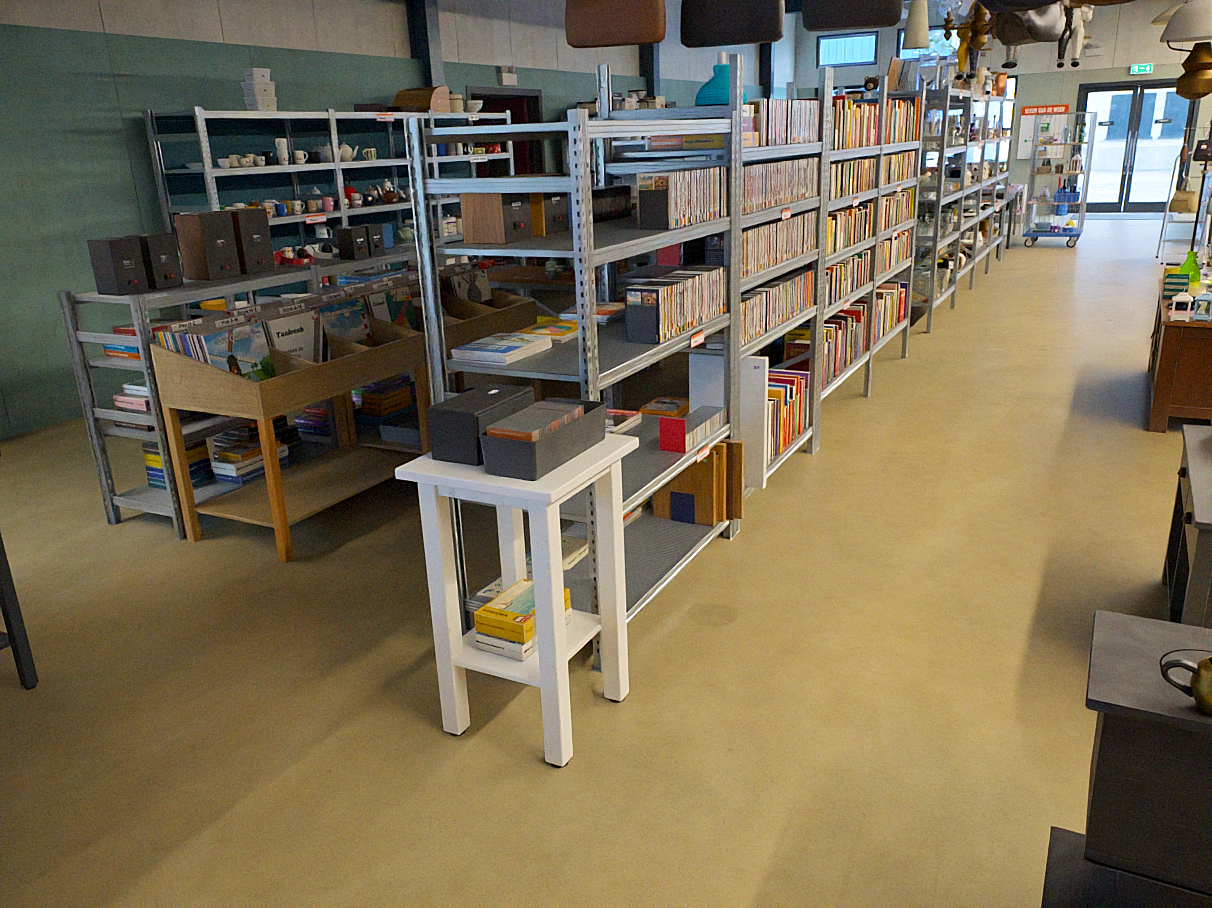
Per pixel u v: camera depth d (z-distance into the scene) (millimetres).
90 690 3209
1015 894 2215
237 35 7410
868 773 2642
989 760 2679
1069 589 3631
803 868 2313
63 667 3361
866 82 14685
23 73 5980
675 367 7324
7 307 6053
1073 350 7353
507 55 10541
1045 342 7654
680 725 2887
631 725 2896
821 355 5164
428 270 3042
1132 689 1582
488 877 2324
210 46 7130
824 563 3924
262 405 3904
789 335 5372
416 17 9109
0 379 6066
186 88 6992
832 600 3614
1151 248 12733
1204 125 16367
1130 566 3798
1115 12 16474
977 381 6587
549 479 2471
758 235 4112
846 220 5401
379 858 2400
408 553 4176
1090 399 6061
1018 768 2642
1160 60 16382
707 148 3835
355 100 8493
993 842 2376
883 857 2339
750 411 4226
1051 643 3263
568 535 3997
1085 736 2768
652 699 3025
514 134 3409
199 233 4587
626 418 4014
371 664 3295
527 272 7197
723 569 3904
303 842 2466
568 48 11629
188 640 3509
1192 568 2716
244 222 4787
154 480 4703
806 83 19150
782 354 5838
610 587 2880
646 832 2451
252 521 4197
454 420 2580
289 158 7522
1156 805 1586
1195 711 1519
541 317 7491
